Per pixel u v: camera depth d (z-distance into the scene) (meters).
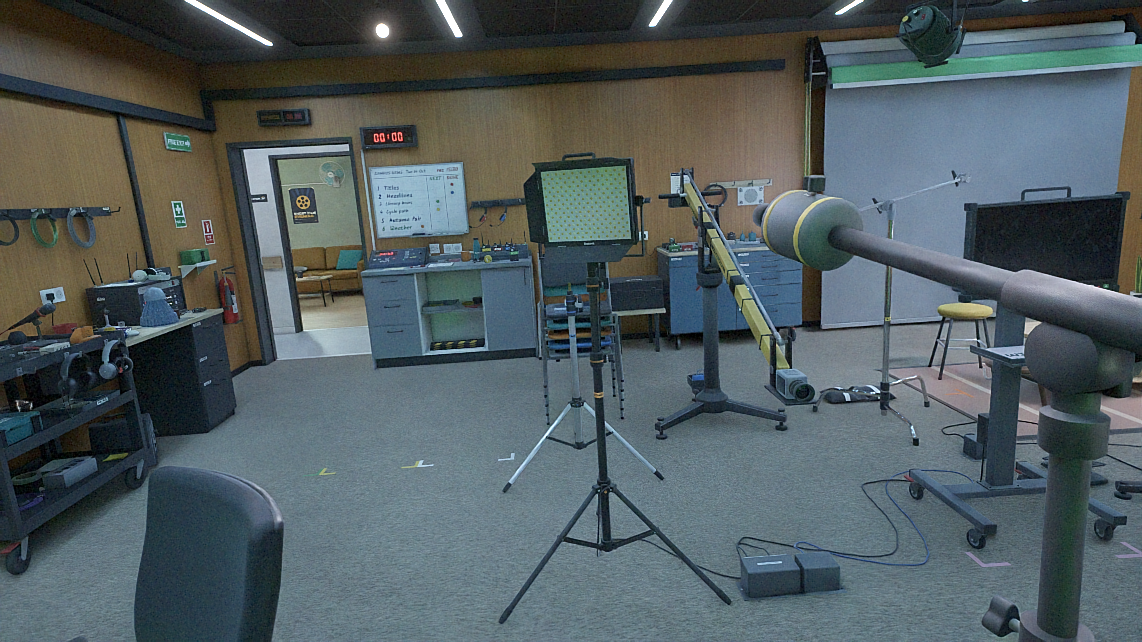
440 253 6.193
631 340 6.397
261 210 7.580
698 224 3.875
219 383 4.566
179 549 1.219
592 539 2.795
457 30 5.085
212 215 5.803
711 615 2.263
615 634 2.197
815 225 0.694
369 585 2.570
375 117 5.923
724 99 6.041
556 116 5.997
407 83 5.823
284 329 7.854
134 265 4.678
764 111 6.080
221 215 5.961
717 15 5.284
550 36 5.496
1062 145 5.995
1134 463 3.217
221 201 5.981
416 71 5.863
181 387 4.411
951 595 2.303
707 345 3.957
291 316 7.839
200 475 1.222
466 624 2.297
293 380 5.706
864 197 5.999
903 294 6.200
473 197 6.105
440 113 5.943
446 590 2.502
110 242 4.446
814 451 3.552
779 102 6.071
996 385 2.689
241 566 1.040
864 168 5.947
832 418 4.017
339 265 10.829
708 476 3.325
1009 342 2.639
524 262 5.734
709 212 3.792
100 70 4.493
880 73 5.673
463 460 3.723
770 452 3.572
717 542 2.714
